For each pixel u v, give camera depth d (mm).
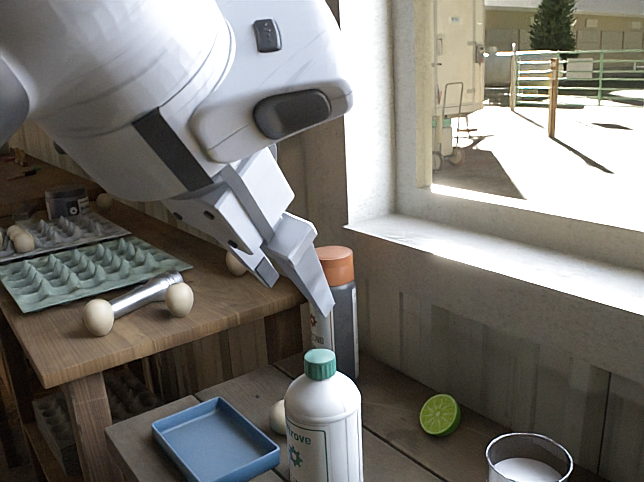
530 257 694
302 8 254
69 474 1477
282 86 227
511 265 671
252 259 415
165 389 1856
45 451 1614
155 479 650
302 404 497
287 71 231
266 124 237
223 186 279
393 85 879
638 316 530
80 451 858
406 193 909
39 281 1020
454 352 793
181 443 709
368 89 851
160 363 1829
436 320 789
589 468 644
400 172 909
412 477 633
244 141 241
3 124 185
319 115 242
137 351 827
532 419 706
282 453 686
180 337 864
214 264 1154
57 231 1392
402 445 688
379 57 852
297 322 1033
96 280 1036
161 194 247
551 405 680
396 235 812
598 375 609
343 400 498
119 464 718
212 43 219
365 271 875
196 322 891
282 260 322
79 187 1557
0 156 2894
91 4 173
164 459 685
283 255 317
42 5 166
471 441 687
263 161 291
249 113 231
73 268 1107
